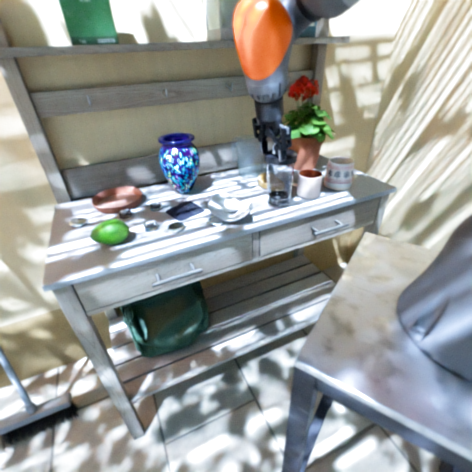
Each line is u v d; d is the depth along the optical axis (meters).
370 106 1.460
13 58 0.791
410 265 0.663
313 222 0.968
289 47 0.645
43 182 1.012
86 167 1.016
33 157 0.964
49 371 1.424
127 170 1.080
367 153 1.615
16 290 1.160
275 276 1.578
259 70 0.654
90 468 1.086
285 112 1.276
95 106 0.938
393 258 0.687
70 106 0.910
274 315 1.352
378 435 1.146
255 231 0.857
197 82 1.032
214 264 0.873
